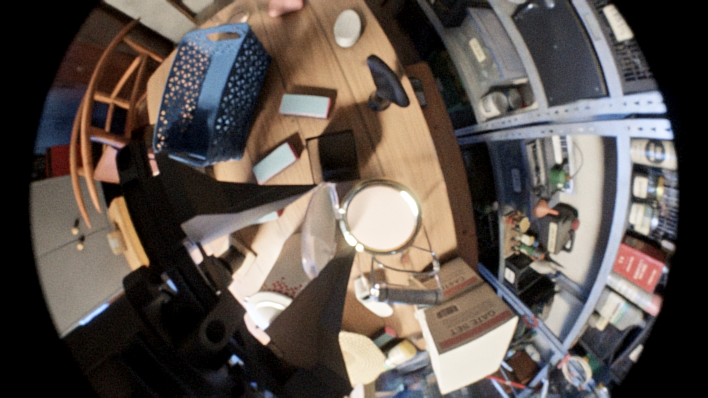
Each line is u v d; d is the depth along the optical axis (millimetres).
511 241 774
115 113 645
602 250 316
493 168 729
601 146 271
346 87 310
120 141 268
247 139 333
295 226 374
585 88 158
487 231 1161
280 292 210
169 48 768
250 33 191
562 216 511
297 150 339
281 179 352
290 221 372
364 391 417
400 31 875
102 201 406
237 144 305
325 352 52
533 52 259
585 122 198
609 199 274
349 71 302
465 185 693
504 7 239
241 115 283
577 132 237
